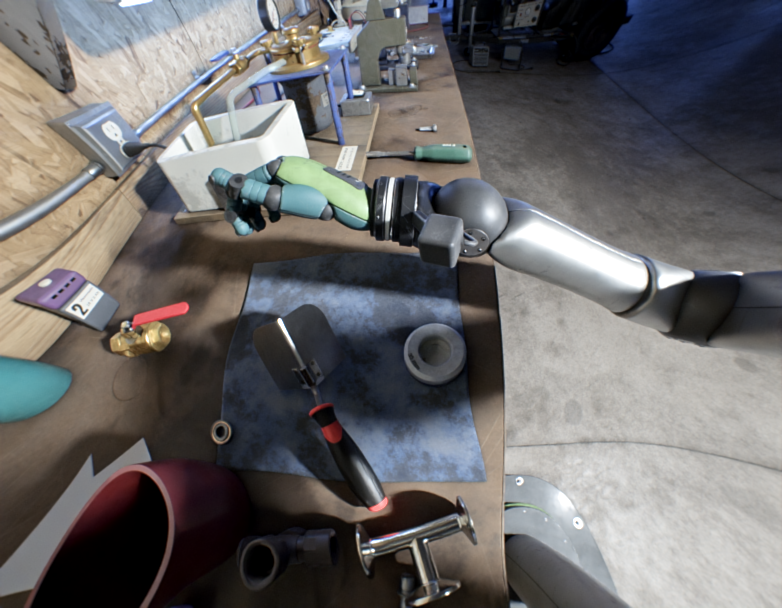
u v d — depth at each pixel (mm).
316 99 570
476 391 340
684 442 972
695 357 1129
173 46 667
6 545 300
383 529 269
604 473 949
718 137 1956
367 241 480
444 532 235
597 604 436
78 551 220
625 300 287
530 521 805
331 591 241
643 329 1230
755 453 952
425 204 269
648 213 1625
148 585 232
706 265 1374
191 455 326
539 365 1231
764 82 2231
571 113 2393
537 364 1235
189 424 349
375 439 323
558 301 1381
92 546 226
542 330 1315
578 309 1343
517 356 1269
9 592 280
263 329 331
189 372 391
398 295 420
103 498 227
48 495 318
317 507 288
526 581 592
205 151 437
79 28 506
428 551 227
